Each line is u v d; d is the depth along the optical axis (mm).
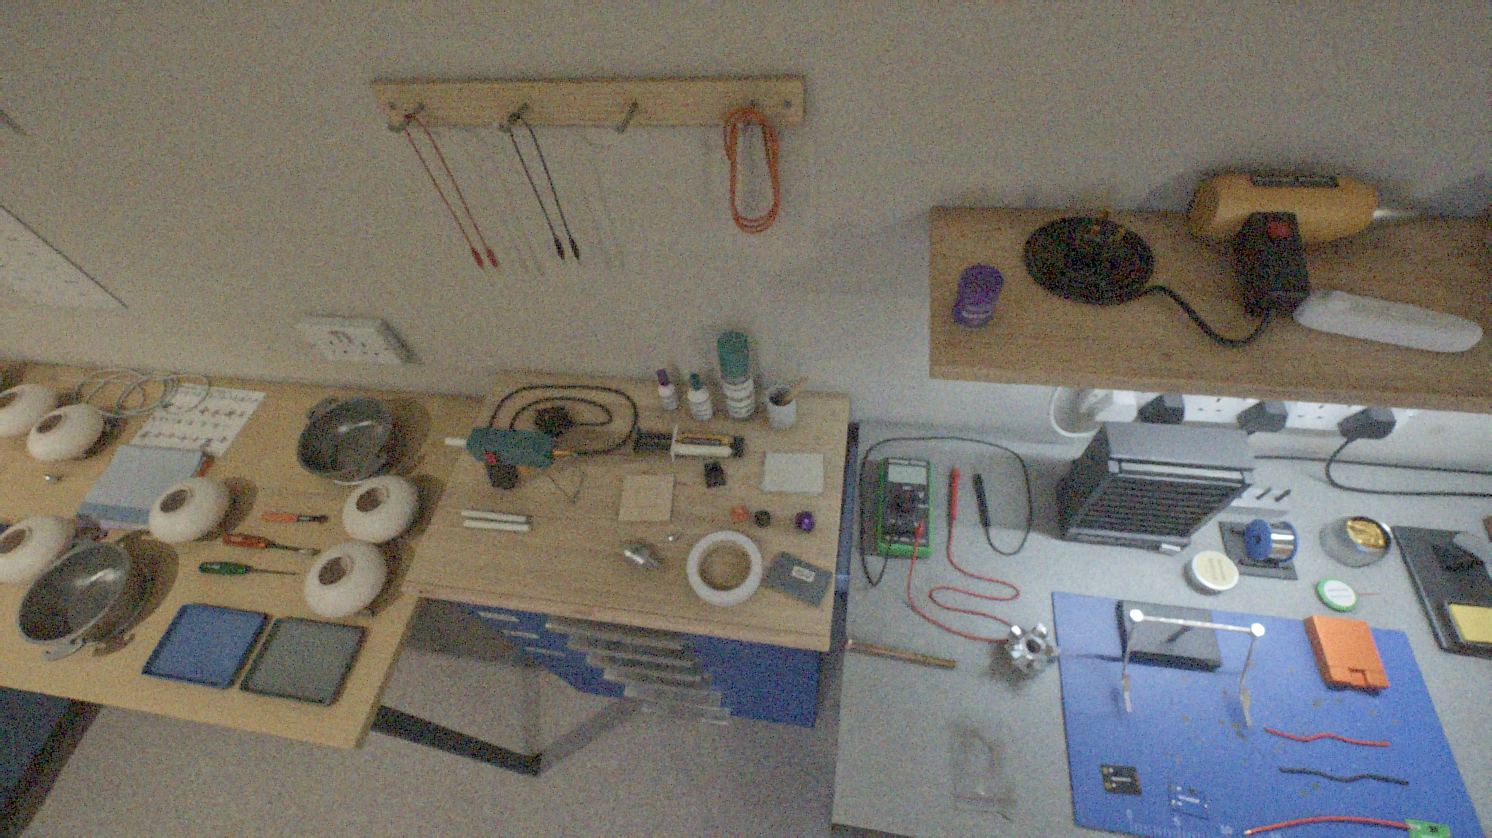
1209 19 521
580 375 1083
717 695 1283
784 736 1531
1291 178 586
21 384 1334
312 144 768
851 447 1139
